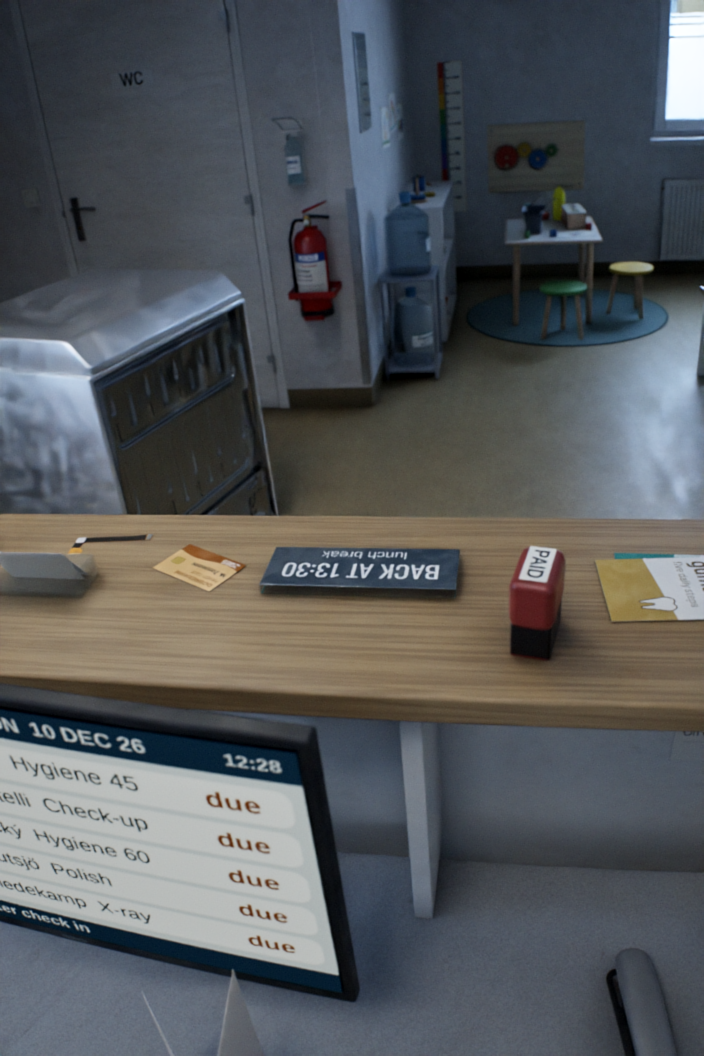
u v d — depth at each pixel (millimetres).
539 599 643
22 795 615
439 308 4353
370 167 3919
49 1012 794
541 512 3026
